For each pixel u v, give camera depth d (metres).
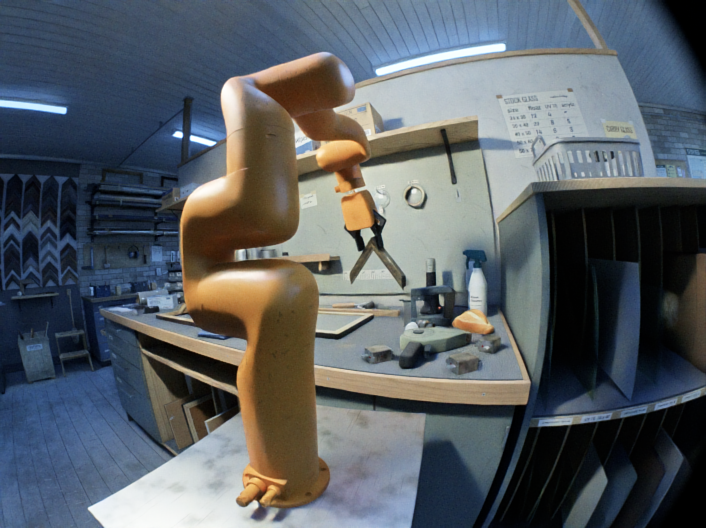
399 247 1.199
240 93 0.290
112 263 3.443
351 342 0.770
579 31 0.737
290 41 1.641
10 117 1.504
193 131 2.984
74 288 2.961
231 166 0.295
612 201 0.340
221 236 0.314
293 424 0.278
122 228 3.501
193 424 1.191
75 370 2.524
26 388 1.794
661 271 0.274
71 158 2.864
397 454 0.344
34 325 2.432
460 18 1.181
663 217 0.289
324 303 1.465
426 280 1.021
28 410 1.432
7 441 0.947
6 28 0.630
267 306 0.266
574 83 0.595
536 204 0.360
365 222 0.749
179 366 1.077
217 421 1.113
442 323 0.802
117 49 1.350
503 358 0.465
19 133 1.823
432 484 0.452
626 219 0.398
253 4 1.231
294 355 0.279
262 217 0.282
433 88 1.038
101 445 1.297
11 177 2.171
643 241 0.371
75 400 1.830
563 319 0.641
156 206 3.802
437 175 1.070
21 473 0.744
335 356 0.669
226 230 0.303
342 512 0.244
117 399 2.001
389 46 1.653
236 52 1.713
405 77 1.111
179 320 1.157
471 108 0.947
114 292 3.272
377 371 0.545
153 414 1.300
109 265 3.347
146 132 2.764
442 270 1.085
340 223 1.369
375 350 0.597
